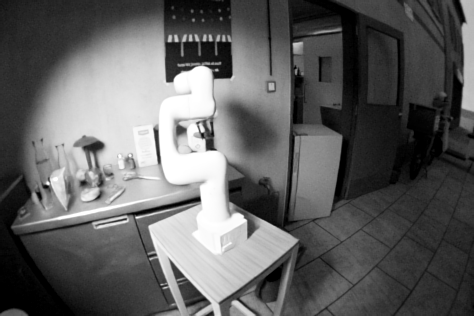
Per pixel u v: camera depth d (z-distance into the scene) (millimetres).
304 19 3166
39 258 626
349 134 2156
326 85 3143
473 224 1429
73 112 943
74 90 909
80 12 763
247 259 586
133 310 949
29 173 877
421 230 1635
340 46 2680
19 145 804
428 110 2054
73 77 882
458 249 1219
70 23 759
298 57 5718
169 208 891
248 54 1319
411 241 1536
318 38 2994
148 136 1071
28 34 638
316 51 3120
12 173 808
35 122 832
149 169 1074
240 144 1506
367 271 1354
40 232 614
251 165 1604
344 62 1984
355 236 1767
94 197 772
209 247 626
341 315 1049
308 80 3463
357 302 1114
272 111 1543
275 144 1647
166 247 630
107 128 1070
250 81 1389
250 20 1240
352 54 1851
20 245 646
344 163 2294
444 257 1212
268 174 1707
